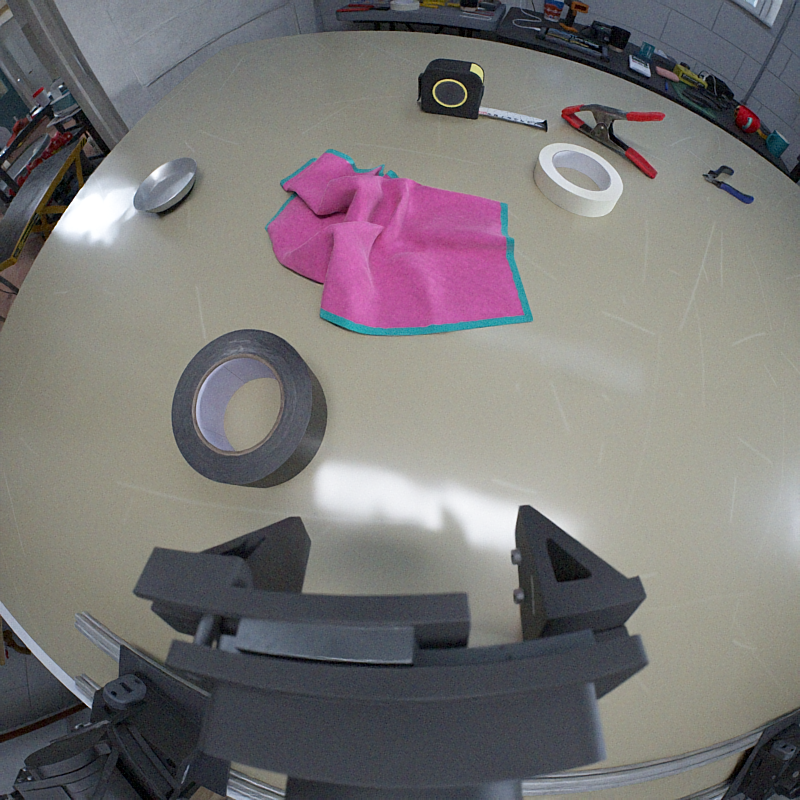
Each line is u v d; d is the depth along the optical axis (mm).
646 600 261
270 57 539
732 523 271
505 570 279
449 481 301
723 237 369
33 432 327
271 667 59
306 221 372
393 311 342
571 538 107
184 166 406
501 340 332
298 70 503
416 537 289
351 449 311
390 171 369
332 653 64
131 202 421
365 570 283
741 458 289
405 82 466
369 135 422
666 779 184
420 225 360
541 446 305
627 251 359
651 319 334
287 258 345
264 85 493
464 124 425
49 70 1993
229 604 72
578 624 89
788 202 411
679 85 721
